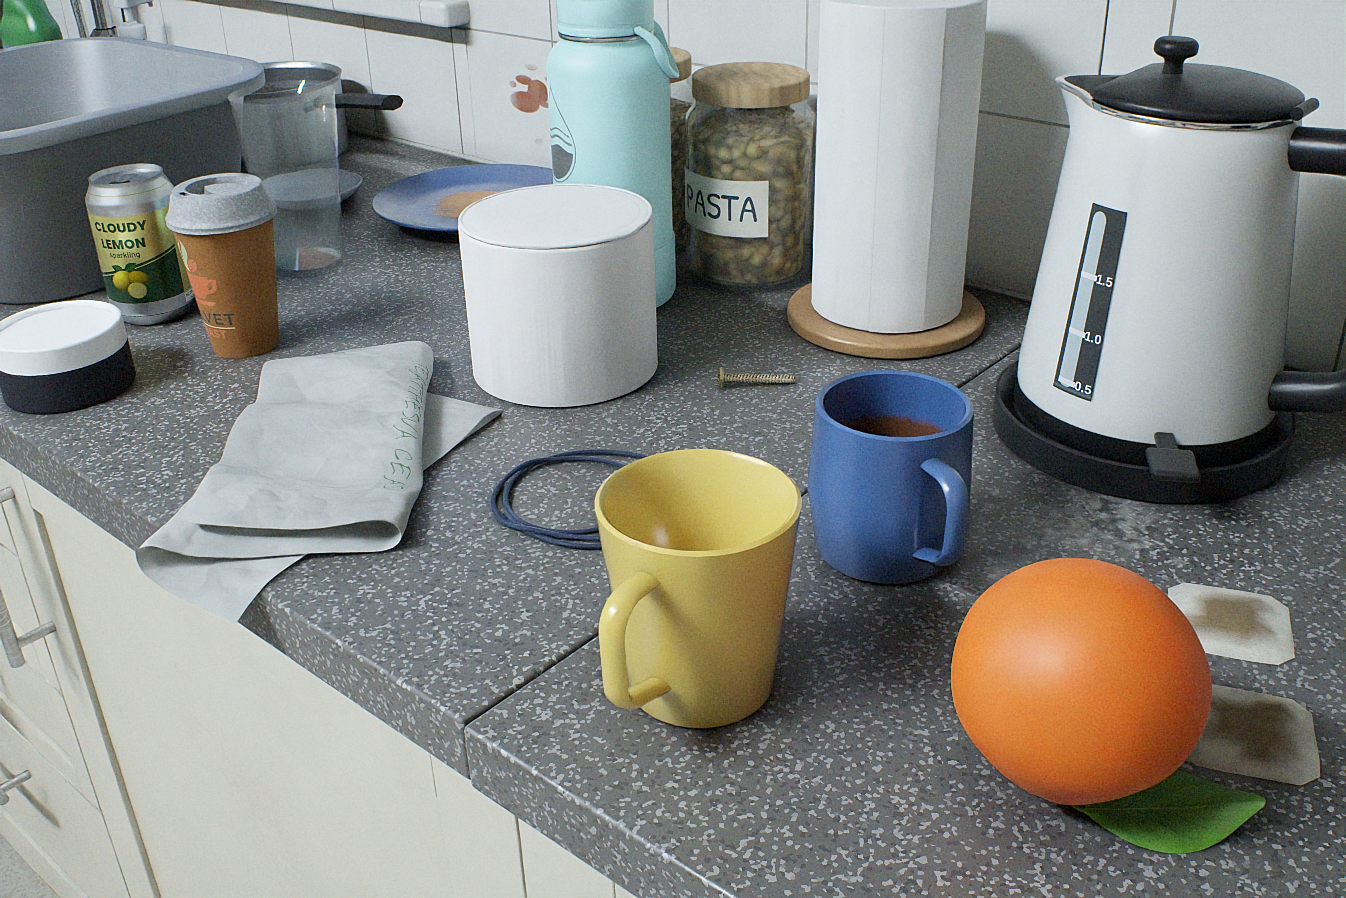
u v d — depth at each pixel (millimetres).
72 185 1003
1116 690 456
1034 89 930
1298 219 843
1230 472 721
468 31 1306
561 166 942
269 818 887
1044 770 473
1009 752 478
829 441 640
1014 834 510
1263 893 479
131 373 899
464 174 1279
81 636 1018
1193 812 507
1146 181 677
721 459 586
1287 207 686
